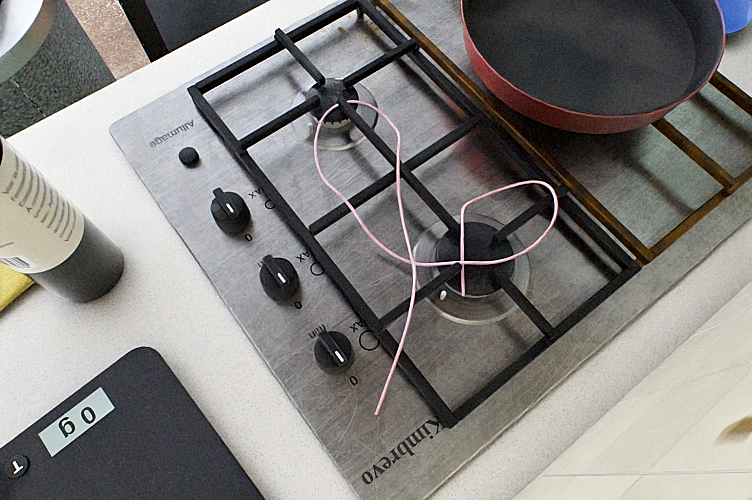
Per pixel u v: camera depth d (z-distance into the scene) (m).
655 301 0.529
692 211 0.562
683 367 0.424
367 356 0.500
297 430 0.479
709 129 0.603
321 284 0.528
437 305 0.516
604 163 0.584
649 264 0.538
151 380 0.478
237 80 0.627
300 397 0.485
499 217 0.558
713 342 0.424
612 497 0.284
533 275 0.532
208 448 0.456
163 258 0.544
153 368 0.483
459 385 0.490
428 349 0.503
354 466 0.462
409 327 0.511
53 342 0.510
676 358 0.472
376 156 0.586
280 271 0.493
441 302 0.517
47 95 0.896
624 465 0.317
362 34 0.656
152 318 0.519
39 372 0.498
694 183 0.575
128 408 0.469
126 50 1.827
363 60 0.640
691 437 0.277
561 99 0.561
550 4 0.614
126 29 1.864
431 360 0.499
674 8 0.603
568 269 0.535
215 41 0.658
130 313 0.521
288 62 0.638
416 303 0.484
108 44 1.837
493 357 0.500
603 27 0.600
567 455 0.449
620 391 0.494
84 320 0.518
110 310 0.522
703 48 0.562
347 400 0.484
